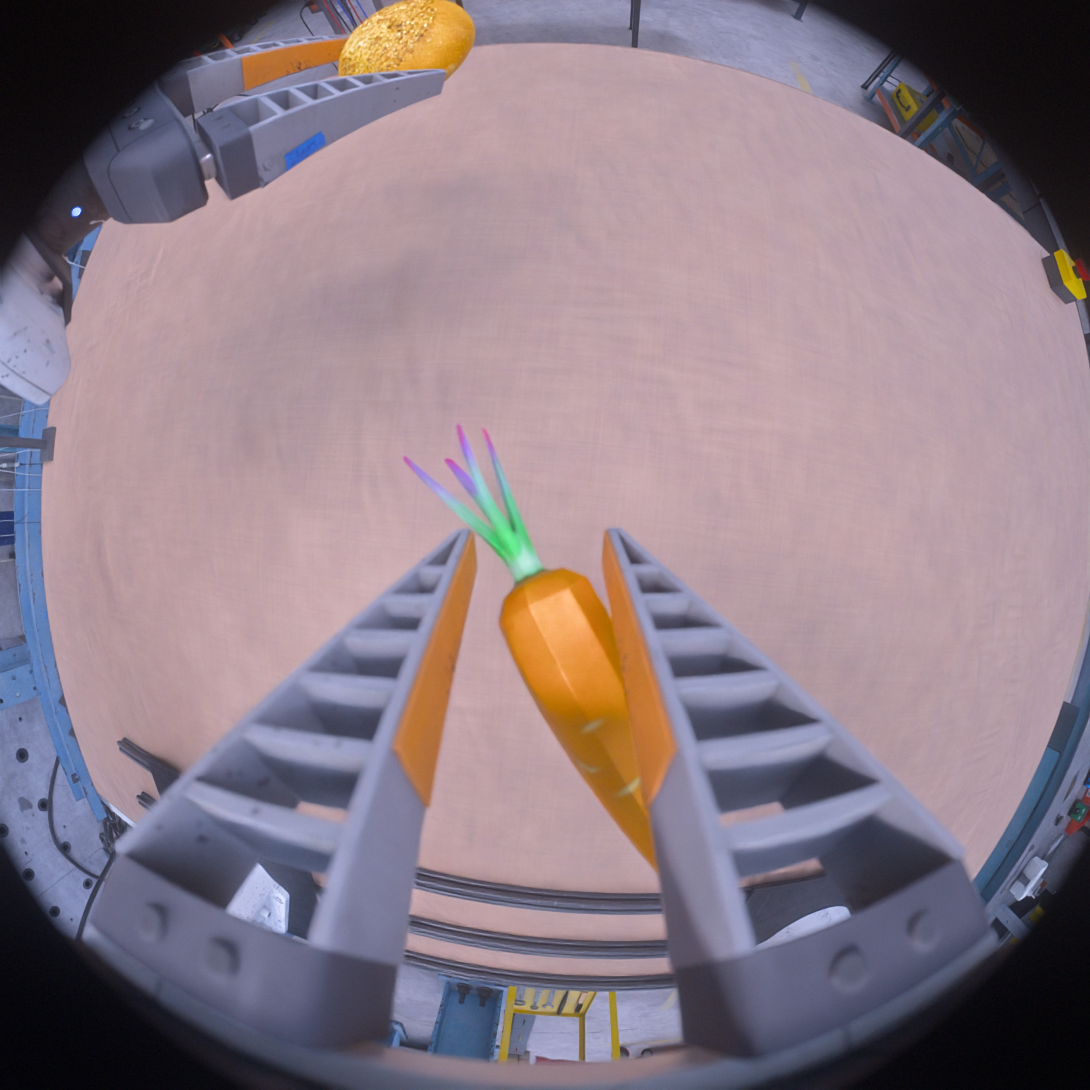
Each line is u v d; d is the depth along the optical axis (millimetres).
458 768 334
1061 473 255
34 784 1102
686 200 266
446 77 98
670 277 277
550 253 280
